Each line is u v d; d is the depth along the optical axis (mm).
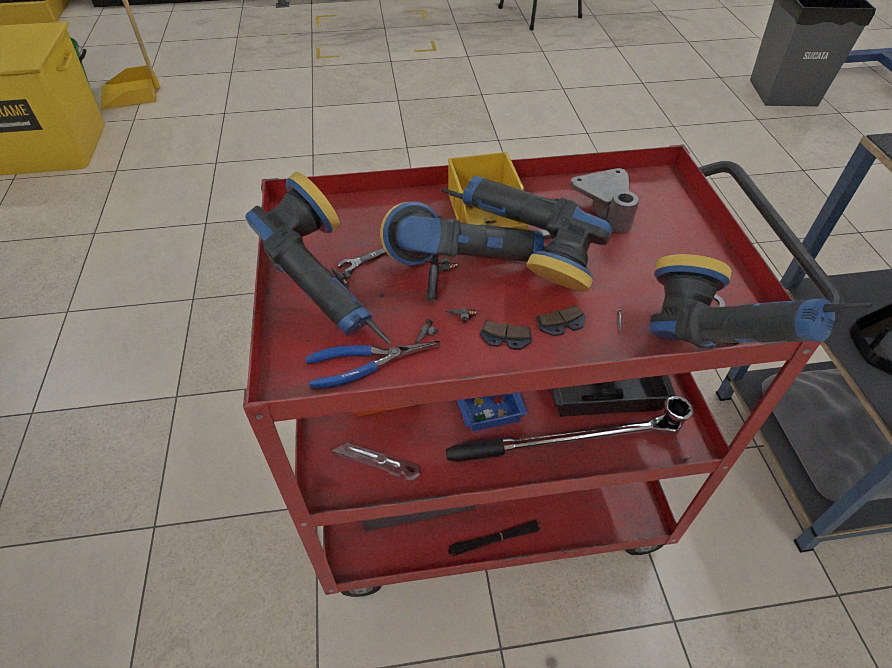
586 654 1380
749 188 1101
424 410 1239
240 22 3539
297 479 1104
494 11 3643
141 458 1700
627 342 915
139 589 1471
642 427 1187
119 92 3005
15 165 2533
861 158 1207
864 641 1398
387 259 1032
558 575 1494
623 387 1272
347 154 2667
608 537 1416
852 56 3092
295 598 1458
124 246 2274
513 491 1094
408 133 2777
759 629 1414
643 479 1135
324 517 1063
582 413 1226
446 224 911
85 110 2620
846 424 1532
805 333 710
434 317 947
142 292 2119
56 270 2190
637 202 1039
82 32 3450
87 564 1509
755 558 1521
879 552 1531
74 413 1796
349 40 3389
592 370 847
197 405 1815
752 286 992
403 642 1395
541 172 1182
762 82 2962
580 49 3322
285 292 982
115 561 1514
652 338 920
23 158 2514
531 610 1441
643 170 1200
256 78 3108
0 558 1519
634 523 1438
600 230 912
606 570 1502
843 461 1481
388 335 923
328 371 879
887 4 3717
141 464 1688
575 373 846
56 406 1812
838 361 1331
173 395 1838
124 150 2685
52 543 1544
